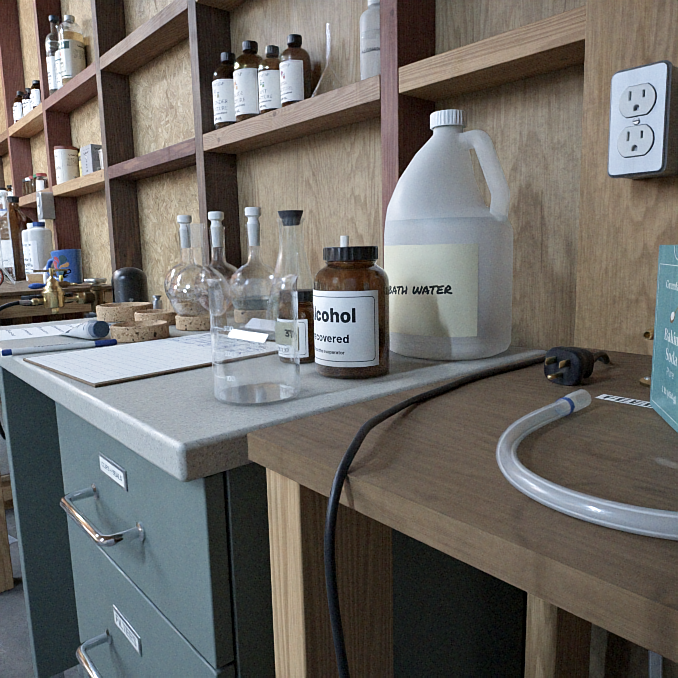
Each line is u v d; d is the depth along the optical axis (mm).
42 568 1165
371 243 1074
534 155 809
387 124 892
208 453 417
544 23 685
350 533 410
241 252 1419
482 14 844
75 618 1219
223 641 462
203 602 462
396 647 606
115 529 610
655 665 762
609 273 648
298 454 352
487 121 859
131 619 606
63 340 909
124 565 602
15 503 1130
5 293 1604
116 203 1810
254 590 476
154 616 552
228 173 1376
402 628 609
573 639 672
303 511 379
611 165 585
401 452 350
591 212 656
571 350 496
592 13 629
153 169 1597
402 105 878
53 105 2129
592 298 666
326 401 509
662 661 755
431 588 636
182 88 1547
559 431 381
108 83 1758
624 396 463
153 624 556
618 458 331
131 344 829
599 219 650
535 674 669
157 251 1785
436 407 445
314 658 399
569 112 764
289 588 397
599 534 246
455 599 668
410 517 285
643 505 271
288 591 398
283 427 405
